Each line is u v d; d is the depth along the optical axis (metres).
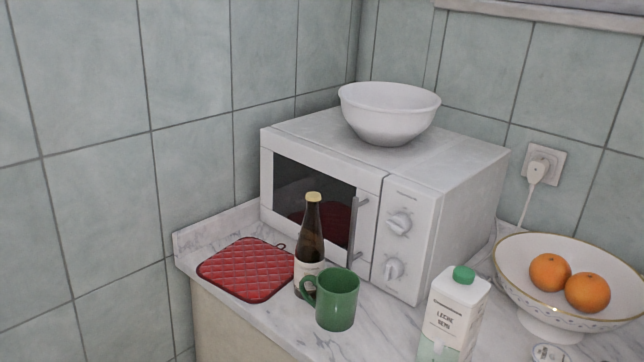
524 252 0.991
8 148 0.740
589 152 0.993
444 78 1.163
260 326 0.900
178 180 1.006
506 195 1.146
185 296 1.139
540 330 0.895
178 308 1.136
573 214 1.053
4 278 0.804
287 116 1.193
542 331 0.893
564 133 1.015
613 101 0.936
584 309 0.861
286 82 1.149
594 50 0.931
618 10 0.951
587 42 0.935
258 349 1.003
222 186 1.107
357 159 0.952
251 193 1.190
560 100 1.000
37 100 0.748
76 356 0.965
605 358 0.856
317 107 1.269
